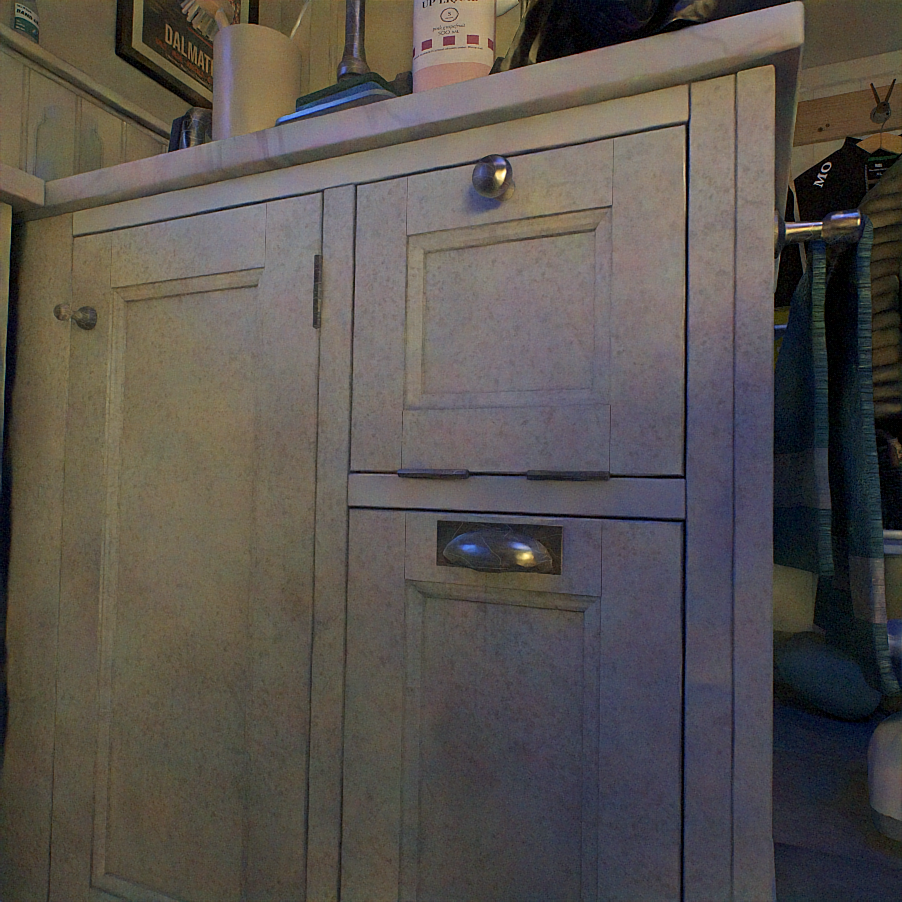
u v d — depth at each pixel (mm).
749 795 440
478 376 539
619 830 473
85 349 713
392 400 560
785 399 579
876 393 1840
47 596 723
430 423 545
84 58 1509
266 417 612
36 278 750
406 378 558
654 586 469
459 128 544
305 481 592
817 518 497
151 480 680
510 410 517
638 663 472
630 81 476
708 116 466
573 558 493
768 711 438
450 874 533
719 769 448
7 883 732
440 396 548
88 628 696
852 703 1700
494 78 517
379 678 555
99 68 1544
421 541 544
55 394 730
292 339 604
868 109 2042
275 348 611
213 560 643
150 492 680
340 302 584
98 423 701
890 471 1670
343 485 576
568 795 497
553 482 502
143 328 692
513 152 525
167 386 676
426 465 545
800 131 2115
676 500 466
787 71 461
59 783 705
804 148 2130
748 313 451
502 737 520
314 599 584
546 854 502
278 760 593
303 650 587
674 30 464
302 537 591
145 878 663
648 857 464
